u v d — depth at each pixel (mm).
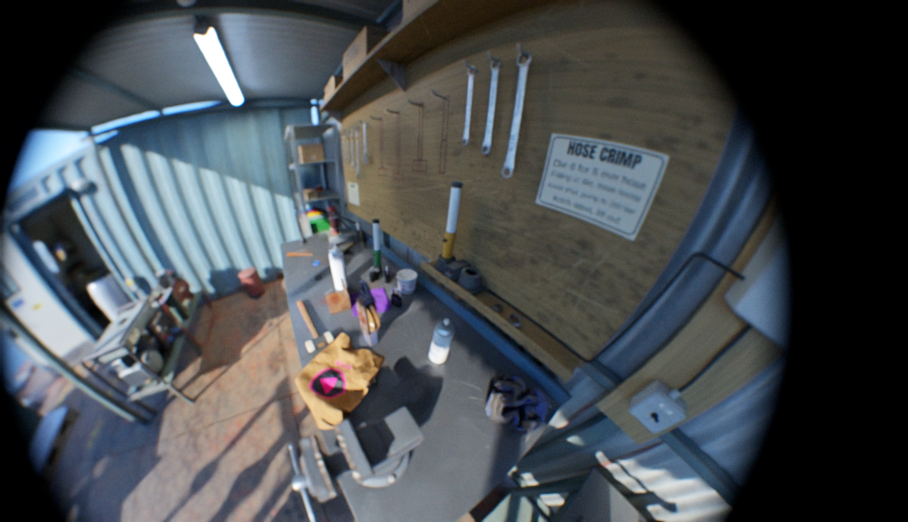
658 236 202
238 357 1644
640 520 204
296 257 1345
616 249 281
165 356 1166
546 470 658
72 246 1511
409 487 370
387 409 537
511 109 351
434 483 375
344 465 340
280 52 755
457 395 567
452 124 516
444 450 439
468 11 230
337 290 1014
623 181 227
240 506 727
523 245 482
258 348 1751
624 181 225
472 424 490
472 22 267
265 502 781
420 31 330
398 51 442
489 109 371
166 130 1102
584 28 134
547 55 218
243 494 787
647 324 289
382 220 1176
